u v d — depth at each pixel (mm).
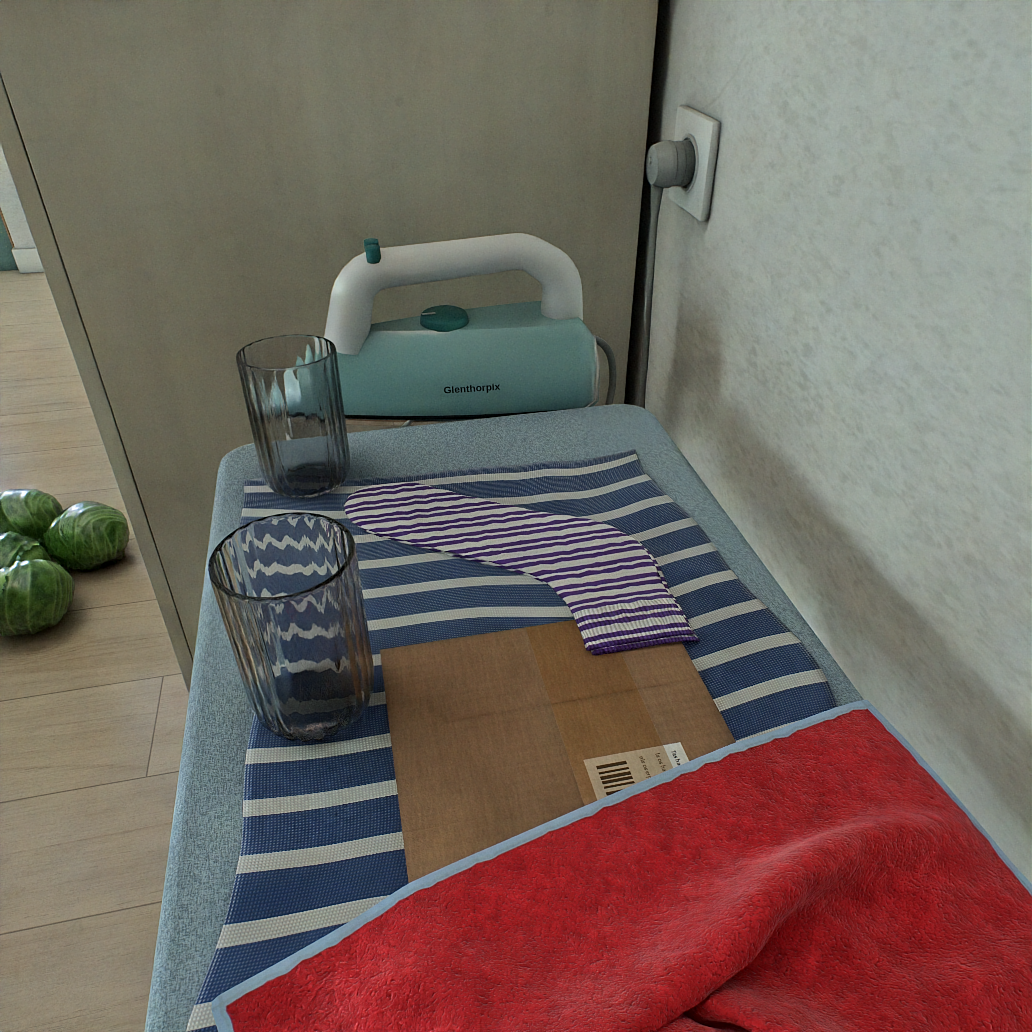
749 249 667
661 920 336
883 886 353
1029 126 393
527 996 308
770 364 657
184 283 791
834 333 567
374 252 655
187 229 764
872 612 565
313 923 346
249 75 706
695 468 831
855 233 531
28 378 2721
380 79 728
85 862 1331
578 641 473
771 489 682
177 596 996
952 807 391
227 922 345
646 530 565
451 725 424
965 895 354
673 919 334
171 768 1476
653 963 313
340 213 785
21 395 2625
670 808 382
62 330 3035
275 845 373
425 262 668
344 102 732
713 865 359
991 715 467
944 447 476
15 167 710
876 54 491
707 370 773
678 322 826
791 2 568
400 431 677
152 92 698
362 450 653
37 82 678
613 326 914
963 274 445
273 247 789
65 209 734
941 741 512
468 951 326
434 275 676
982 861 367
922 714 527
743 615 496
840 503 586
